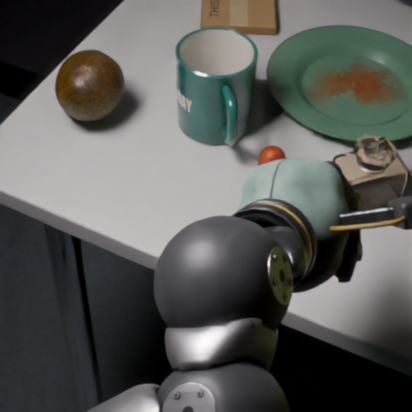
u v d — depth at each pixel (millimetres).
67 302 1041
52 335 1584
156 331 1598
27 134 887
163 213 819
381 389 1522
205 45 871
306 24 1026
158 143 882
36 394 1499
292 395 1512
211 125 856
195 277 448
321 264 568
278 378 1536
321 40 979
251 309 449
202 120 854
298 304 753
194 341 443
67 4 2282
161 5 1044
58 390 1507
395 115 912
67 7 2272
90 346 1129
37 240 1734
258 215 525
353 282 770
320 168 574
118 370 1539
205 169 859
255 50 836
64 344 1572
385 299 758
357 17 1040
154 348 1573
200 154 873
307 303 754
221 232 459
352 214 562
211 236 457
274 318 461
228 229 461
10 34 2190
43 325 1599
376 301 756
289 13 1040
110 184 843
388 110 918
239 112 854
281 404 437
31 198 828
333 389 1521
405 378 1537
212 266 447
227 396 422
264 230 476
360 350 739
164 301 463
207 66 892
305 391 1518
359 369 1550
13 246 1722
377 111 916
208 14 1010
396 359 724
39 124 898
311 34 984
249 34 1008
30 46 2156
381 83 948
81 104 842
